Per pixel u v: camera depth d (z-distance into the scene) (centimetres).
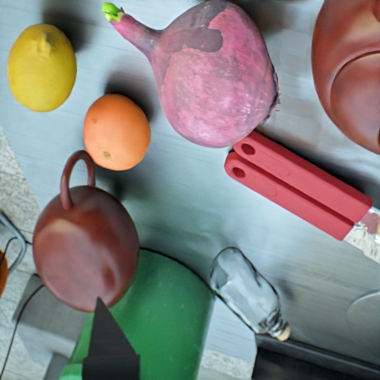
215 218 55.0
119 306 59.7
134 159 46.3
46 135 54.6
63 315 220.8
